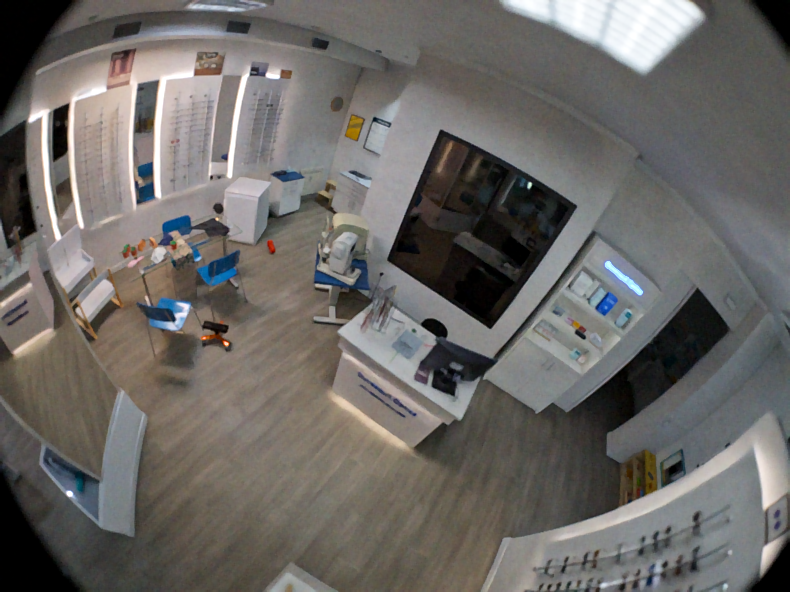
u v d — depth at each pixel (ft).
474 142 8.147
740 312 5.784
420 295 11.784
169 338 7.468
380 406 7.915
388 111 14.768
